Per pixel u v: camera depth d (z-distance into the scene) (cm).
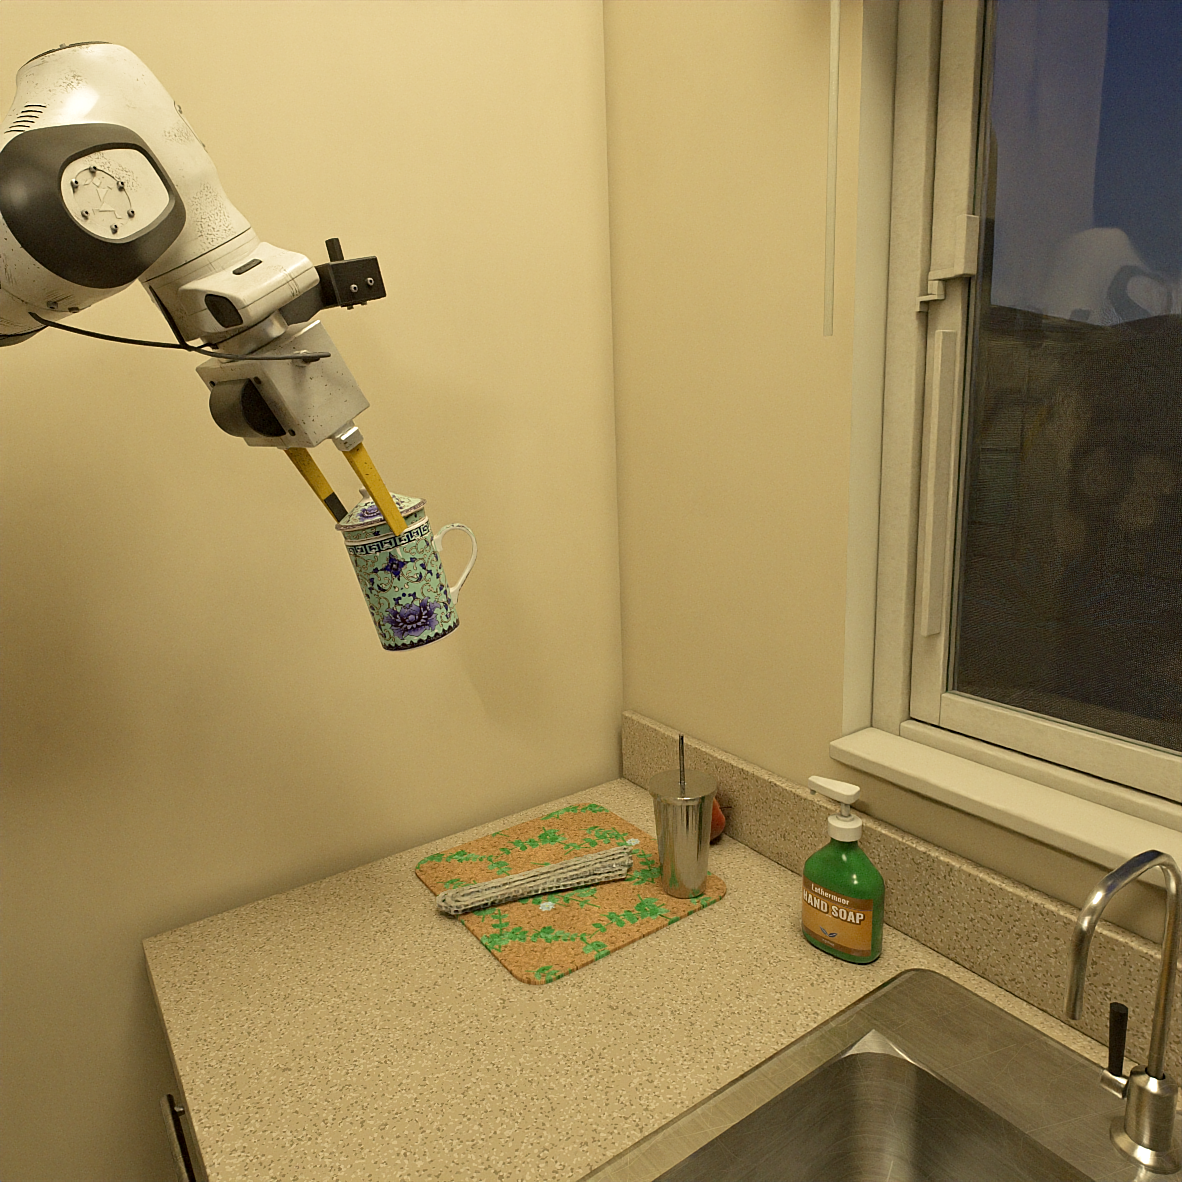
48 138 47.7
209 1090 67.2
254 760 92.9
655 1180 57.6
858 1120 69.6
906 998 74.1
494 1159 60.1
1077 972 47.0
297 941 85.9
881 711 89.8
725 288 93.1
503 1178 58.6
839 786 79.3
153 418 82.2
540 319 104.6
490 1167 59.4
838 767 90.0
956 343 78.1
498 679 109.2
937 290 77.2
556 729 115.8
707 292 95.5
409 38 90.4
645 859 98.4
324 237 88.6
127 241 50.2
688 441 101.9
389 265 92.9
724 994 76.0
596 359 110.2
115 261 50.2
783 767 96.8
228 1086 67.5
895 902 83.8
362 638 97.8
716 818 99.9
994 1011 72.2
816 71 79.3
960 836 78.9
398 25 89.6
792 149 82.9
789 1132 65.4
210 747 90.0
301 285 57.7
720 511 99.1
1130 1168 57.2
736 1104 63.5
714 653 103.8
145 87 53.7
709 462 99.4
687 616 107.0
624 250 106.4
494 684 109.0
